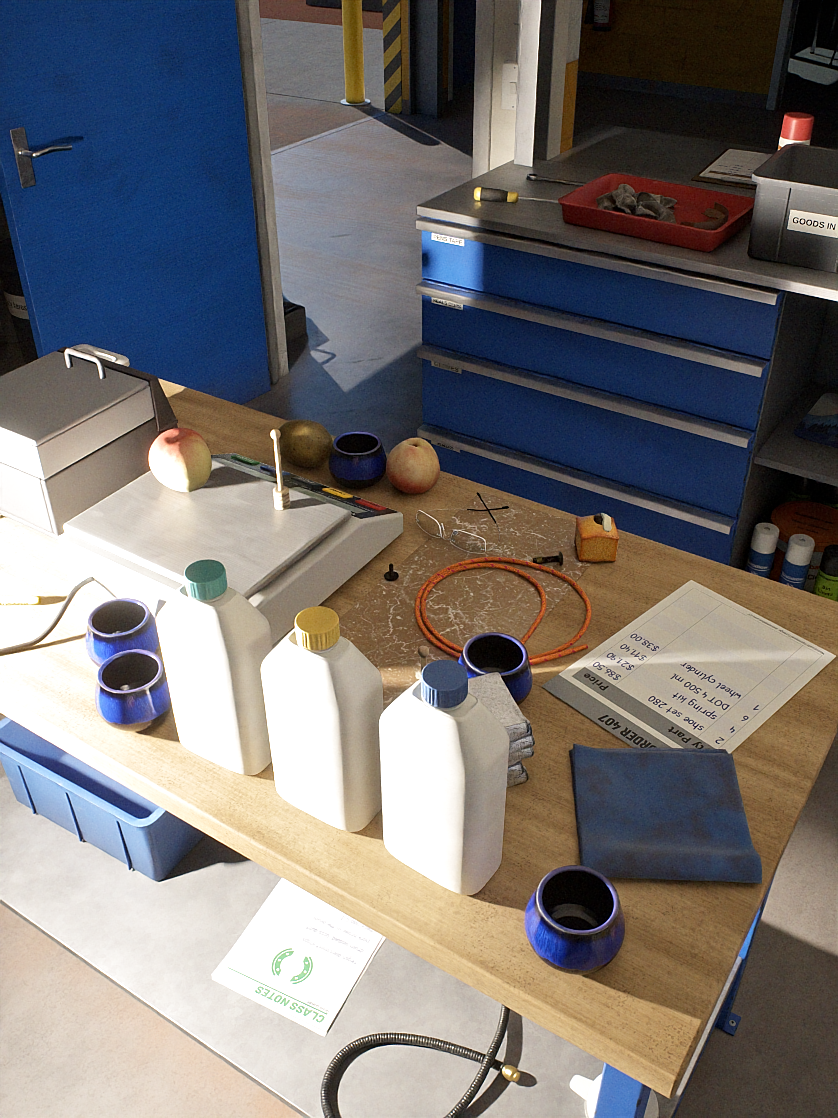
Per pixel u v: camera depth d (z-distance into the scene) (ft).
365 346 13.410
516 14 8.511
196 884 5.867
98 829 5.895
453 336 8.469
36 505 4.650
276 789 3.502
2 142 8.623
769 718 3.794
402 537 4.750
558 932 2.853
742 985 6.102
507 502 4.975
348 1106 4.842
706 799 3.449
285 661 3.115
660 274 7.111
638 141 9.507
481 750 2.857
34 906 5.745
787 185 6.594
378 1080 4.944
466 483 5.125
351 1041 5.106
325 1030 5.142
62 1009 5.998
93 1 8.784
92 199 9.506
